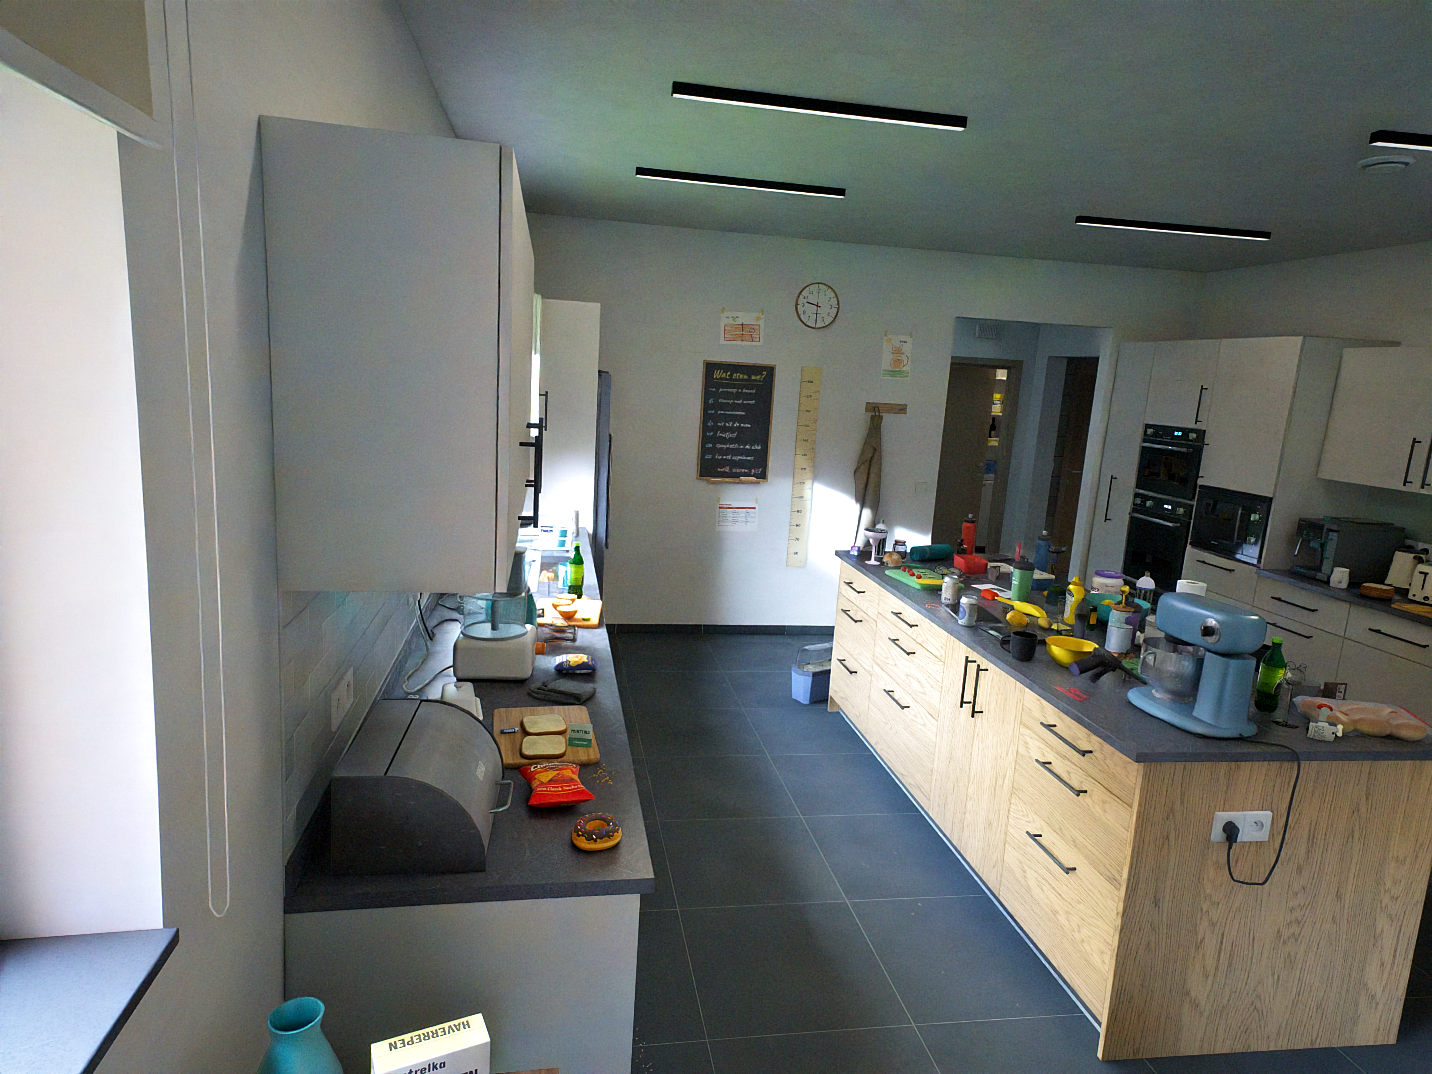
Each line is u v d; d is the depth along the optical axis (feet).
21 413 3.035
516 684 8.441
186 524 3.523
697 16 7.673
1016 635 10.332
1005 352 28.373
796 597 21.122
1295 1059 8.655
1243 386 17.482
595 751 6.966
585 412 16.270
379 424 4.633
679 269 19.199
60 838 3.321
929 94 9.340
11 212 2.923
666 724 15.445
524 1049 5.472
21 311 2.979
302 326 4.482
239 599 4.143
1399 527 15.998
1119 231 16.560
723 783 13.385
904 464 20.959
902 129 10.670
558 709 7.755
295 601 4.987
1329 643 15.467
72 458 3.087
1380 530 15.936
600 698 8.219
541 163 13.766
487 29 8.325
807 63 8.634
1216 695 8.242
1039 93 9.132
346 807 5.171
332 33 5.642
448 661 8.957
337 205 4.407
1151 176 12.322
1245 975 8.520
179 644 3.493
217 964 4.053
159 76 3.235
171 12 3.333
